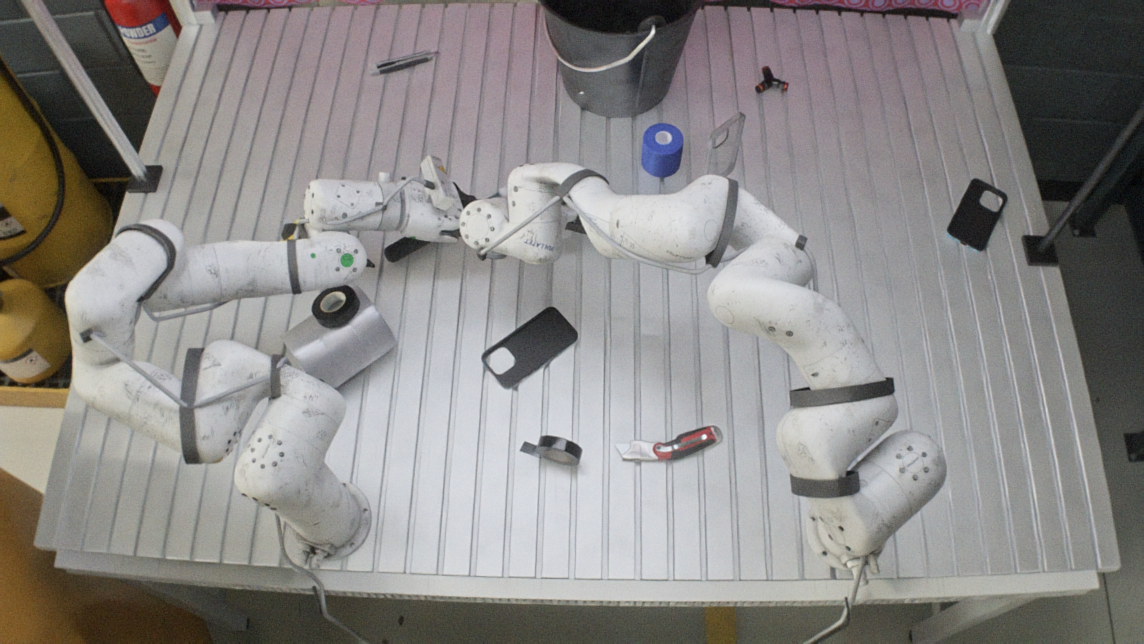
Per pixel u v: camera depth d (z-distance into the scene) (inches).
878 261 61.04
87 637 58.15
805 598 50.89
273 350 58.46
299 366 57.92
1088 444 54.63
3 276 96.85
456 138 66.23
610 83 62.65
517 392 57.46
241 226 62.99
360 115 67.44
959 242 61.49
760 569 51.62
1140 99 88.85
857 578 44.56
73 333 42.53
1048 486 53.43
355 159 65.51
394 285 60.59
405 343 58.60
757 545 52.28
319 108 67.86
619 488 54.02
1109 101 89.58
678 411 56.23
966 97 67.90
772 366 57.55
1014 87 88.80
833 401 40.81
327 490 46.30
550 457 54.12
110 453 55.17
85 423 56.63
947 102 67.64
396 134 66.51
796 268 43.60
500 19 71.85
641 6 67.51
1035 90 88.97
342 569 52.33
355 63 69.93
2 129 77.59
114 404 41.93
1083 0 77.30
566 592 51.31
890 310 59.30
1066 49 83.47
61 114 93.72
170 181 65.04
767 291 40.59
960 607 71.45
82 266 95.95
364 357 55.09
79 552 52.26
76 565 51.88
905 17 81.16
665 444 54.40
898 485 41.11
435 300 60.56
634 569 51.77
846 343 40.95
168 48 77.22
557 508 53.50
